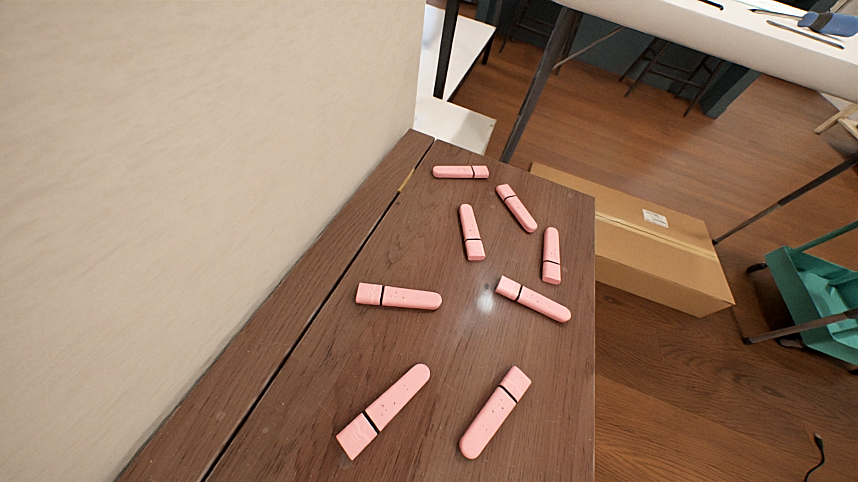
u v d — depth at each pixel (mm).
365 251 402
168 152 194
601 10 457
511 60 2147
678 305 1015
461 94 1691
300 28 259
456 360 338
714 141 1962
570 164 1466
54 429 192
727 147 1943
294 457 261
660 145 1777
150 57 166
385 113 504
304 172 346
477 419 294
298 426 274
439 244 433
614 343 910
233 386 283
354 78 371
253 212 291
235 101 226
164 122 185
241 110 234
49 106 137
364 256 397
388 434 284
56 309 169
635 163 1593
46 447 192
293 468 256
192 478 241
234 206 265
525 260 446
